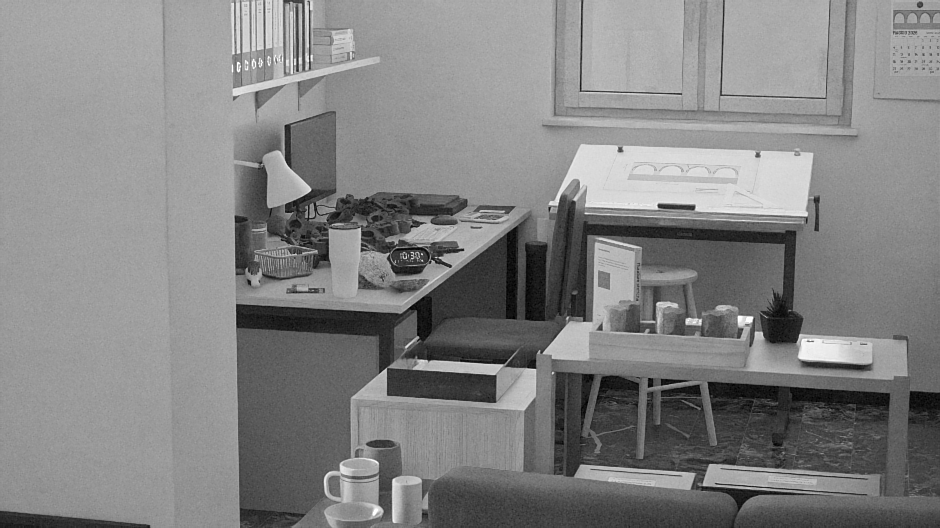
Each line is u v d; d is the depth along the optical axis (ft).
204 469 9.897
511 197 23.722
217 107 9.817
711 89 23.098
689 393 23.598
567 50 23.440
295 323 18.576
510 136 23.577
